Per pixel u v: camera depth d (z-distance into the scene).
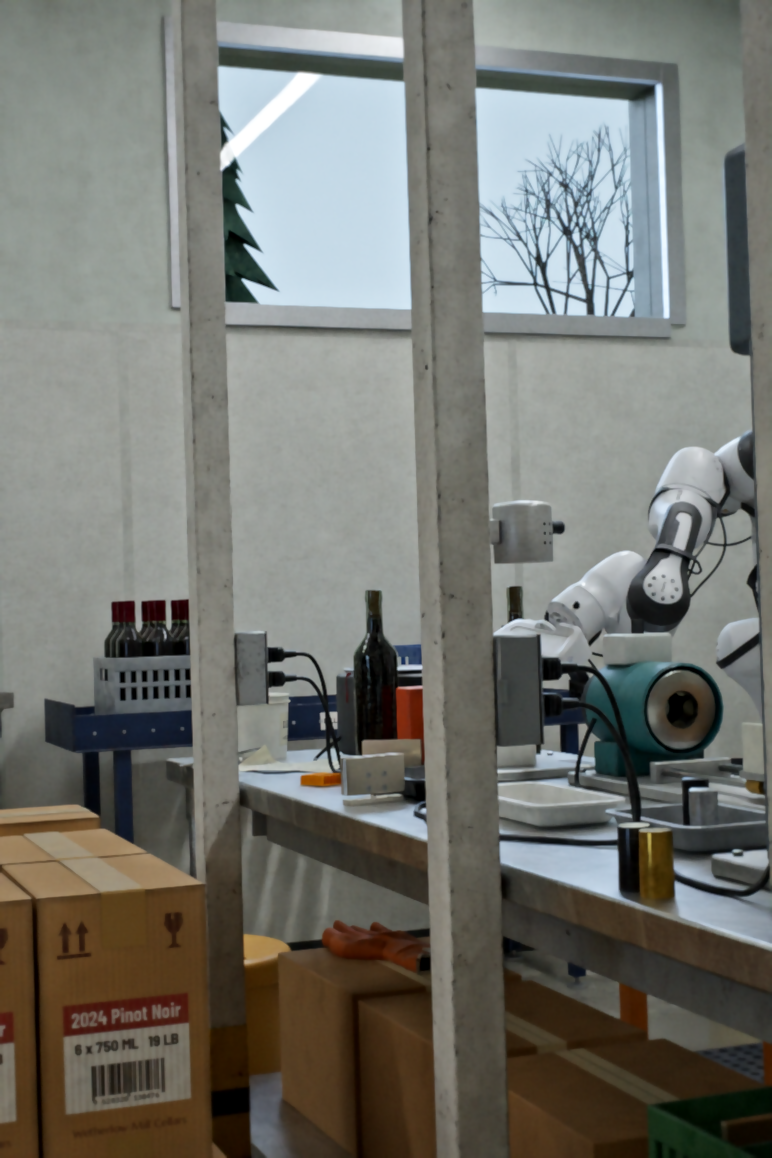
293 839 3.024
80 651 4.844
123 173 4.925
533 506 2.720
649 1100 2.099
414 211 1.815
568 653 2.694
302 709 4.530
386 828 2.124
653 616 2.708
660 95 5.542
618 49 5.497
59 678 4.822
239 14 5.059
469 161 1.797
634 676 2.437
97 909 1.845
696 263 5.576
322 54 5.164
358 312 5.140
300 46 5.110
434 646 1.789
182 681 4.495
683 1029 4.279
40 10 4.855
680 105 5.571
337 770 2.797
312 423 5.103
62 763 4.818
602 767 2.505
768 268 1.198
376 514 5.166
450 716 1.772
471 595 1.784
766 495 1.206
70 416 4.853
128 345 4.916
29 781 4.785
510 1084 2.188
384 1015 2.580
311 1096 2.919
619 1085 2.167
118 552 4.890
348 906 5.101
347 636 5.123
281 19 5.104
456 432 1.783
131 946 1.857
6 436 4.789
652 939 1.504
